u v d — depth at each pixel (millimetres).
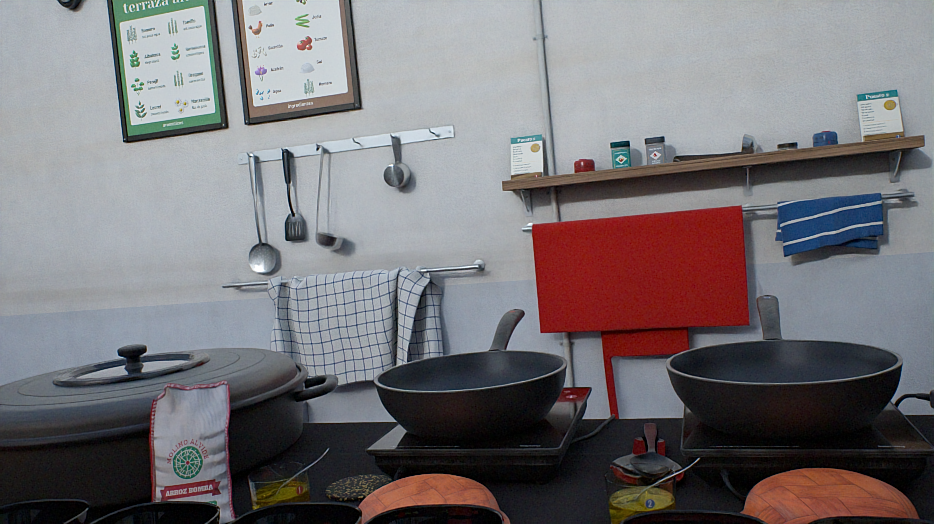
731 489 948
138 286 2997
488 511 828
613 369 2483
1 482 1107
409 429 1143
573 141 2467
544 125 2474
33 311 3157
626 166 2341
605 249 2376
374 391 2736
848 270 2261
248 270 2849
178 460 1059
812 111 2258
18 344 3193
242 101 2791
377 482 1144
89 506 960
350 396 2765
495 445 1085
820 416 937
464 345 2625
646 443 1208
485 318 2596
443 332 2644
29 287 3154
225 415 1117
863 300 2255
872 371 1089
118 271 3020
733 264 2276
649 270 2350
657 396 2449
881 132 2166
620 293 2374
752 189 2322
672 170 2261
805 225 2216
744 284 2271
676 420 1343
